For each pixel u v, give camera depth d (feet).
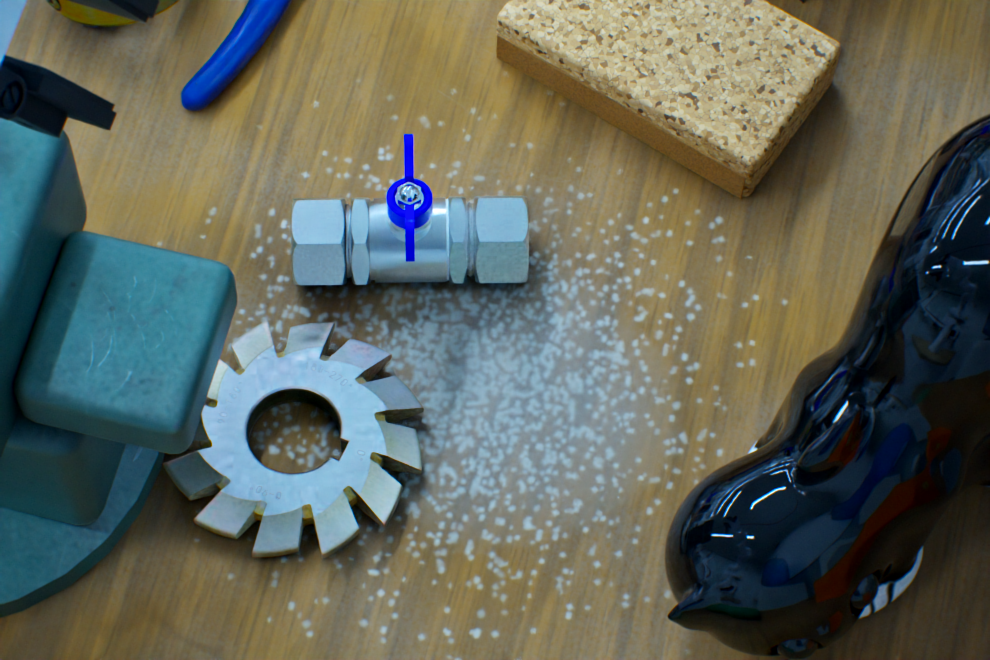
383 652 2.922
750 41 3.153
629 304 3.108
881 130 3.214
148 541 2.972
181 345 2.650
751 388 3.065
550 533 2.985
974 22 3.282
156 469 2.990
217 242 3.133
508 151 3.192
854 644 2.936
